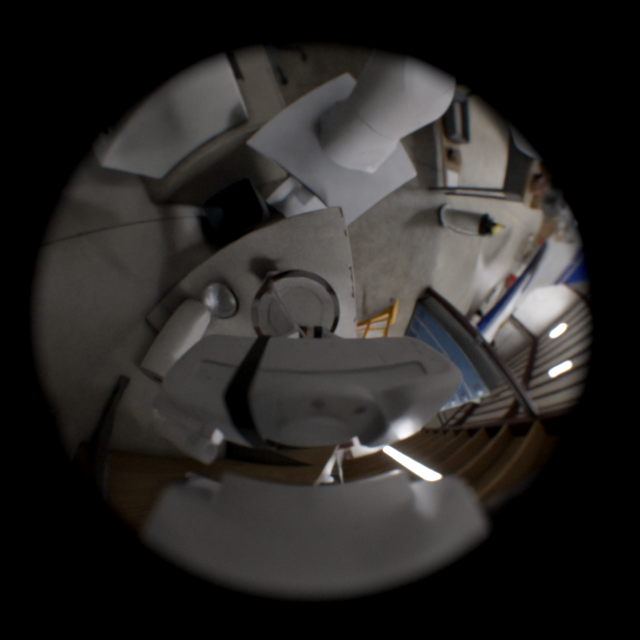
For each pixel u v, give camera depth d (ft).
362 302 5.205
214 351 0.238
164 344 0.500
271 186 2.055
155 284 0.743
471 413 14.112
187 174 0.472
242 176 1.210
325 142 0.336
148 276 0.642
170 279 0.968
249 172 1.175
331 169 0.533
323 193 0.681
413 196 2.195
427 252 3.738
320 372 0.213
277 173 1.596
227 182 1.170
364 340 0.307
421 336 5.781
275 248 0.797
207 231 1.741
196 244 1.455
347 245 0.850
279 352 0.258
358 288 4.702
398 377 0.186
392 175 0.520
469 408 15.592
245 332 1.277
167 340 0.530
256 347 0.245
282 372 0.213
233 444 0.979
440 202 2.077
